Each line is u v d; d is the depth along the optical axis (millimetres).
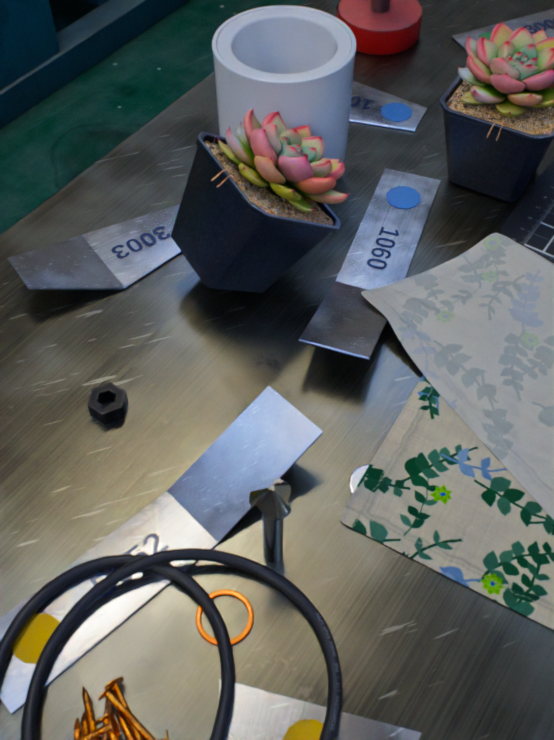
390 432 458
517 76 521
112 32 2147
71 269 522
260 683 376
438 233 557
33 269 511
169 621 393
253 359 491
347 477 441
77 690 374
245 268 486
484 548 415
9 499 434
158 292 524
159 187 587
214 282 487
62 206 575
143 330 505
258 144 455
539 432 456
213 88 661
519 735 362
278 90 494
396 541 417
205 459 437
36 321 510
